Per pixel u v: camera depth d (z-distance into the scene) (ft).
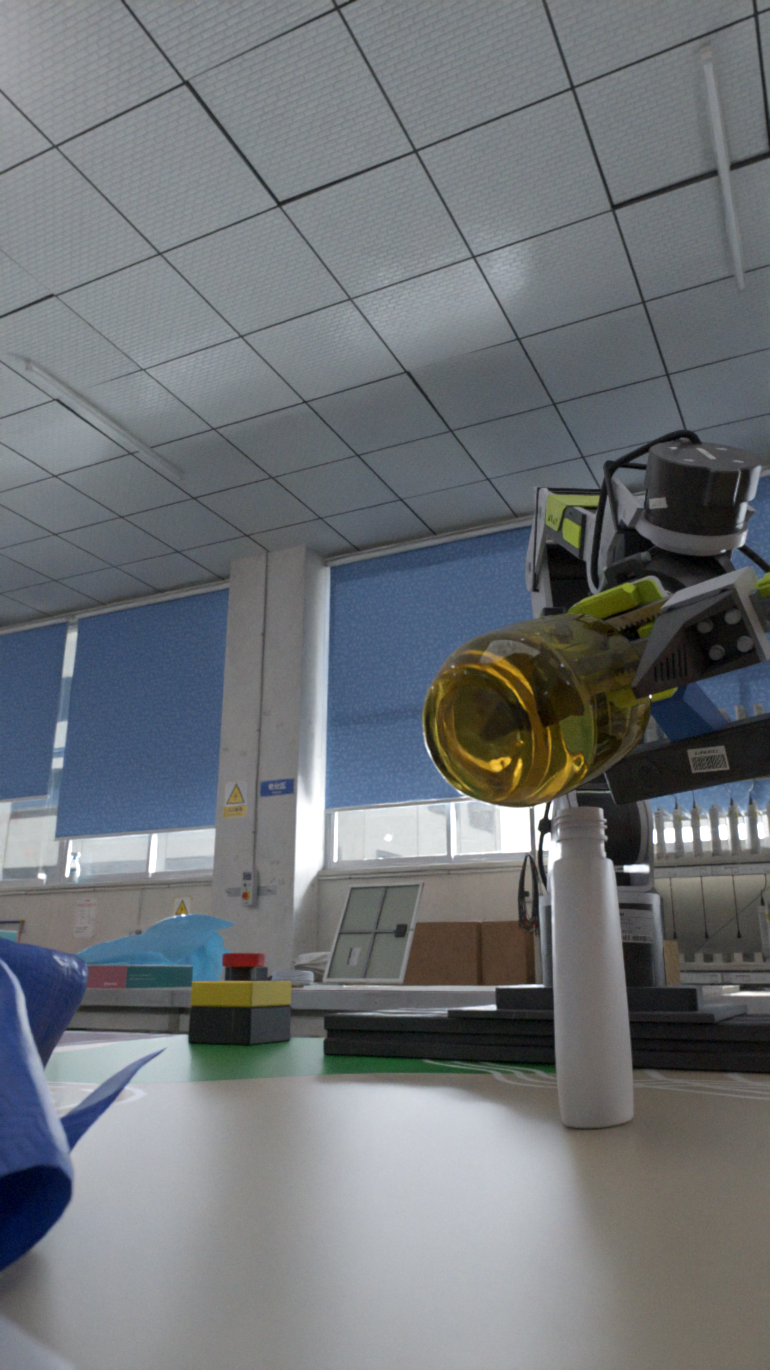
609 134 11.174
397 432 17.304
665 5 9.656
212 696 22.829
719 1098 1.557
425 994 8.567
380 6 9.668
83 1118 0.720
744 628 1.379
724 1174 0.969
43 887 23.651
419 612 20.896
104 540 21.623
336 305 14.011
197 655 23.402
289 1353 0.513
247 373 15.601
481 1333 0.542
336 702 21.203
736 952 16.340
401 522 20.761
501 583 20.189
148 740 23.338
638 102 10.753
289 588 21.679
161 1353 0.513
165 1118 1.343
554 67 10.323
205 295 13.804
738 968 14.450
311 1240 0.730
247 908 19.796
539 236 12.697
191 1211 0.819
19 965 0.844
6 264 13.236
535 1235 0.744
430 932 16.766
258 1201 0.855
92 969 10.500
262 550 22.135
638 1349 0.518
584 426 17.117
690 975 14.587
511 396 16.225
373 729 20.583
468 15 9.761
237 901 19.953
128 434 17.247
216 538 21.530
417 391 16.083
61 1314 0.571
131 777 23.249
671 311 14.138
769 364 15.372
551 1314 0.572
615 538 1.931
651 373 15.602
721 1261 0.677
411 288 13.663
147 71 10.364
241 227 12.545
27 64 10.284
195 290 13.710
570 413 16.720
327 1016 2.398
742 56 10.209
